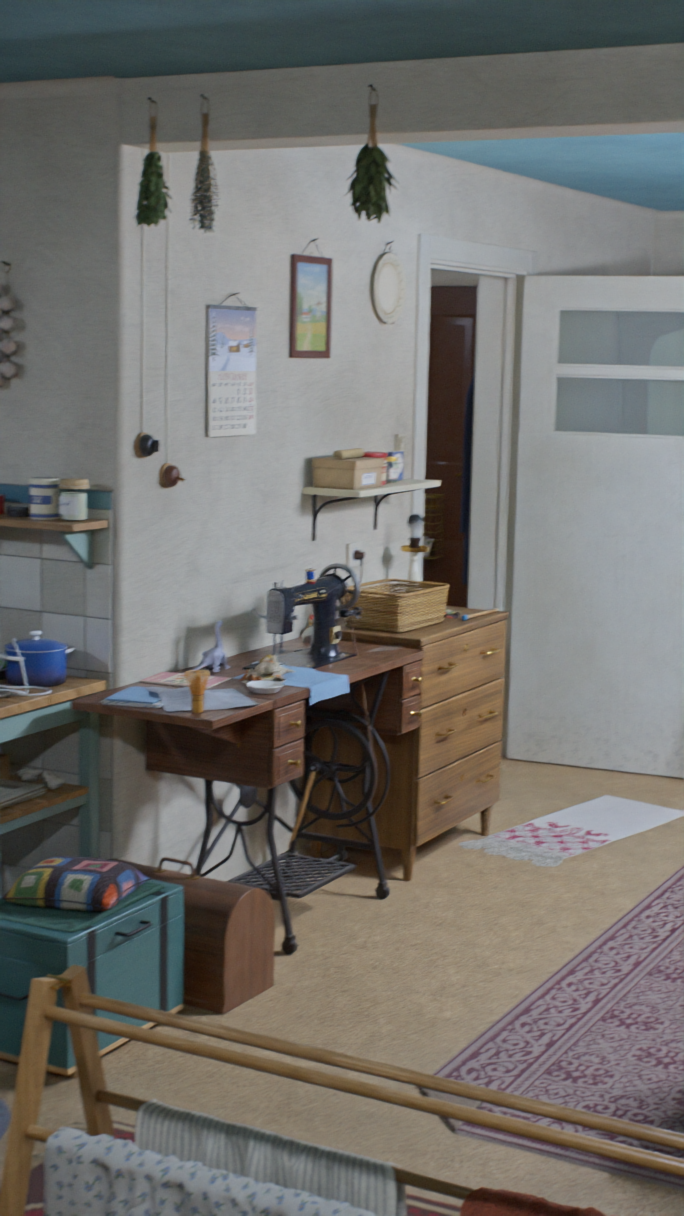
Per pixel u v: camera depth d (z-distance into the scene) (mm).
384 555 6124
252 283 5184
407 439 6163
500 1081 4052
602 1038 4320
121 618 4742
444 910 5298
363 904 5338
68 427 4735
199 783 5167
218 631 4964
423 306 6193
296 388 5471
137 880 4285
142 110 4503
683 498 6850
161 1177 1923
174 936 4351
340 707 5409
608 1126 1767
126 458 4692
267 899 4569
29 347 4765
